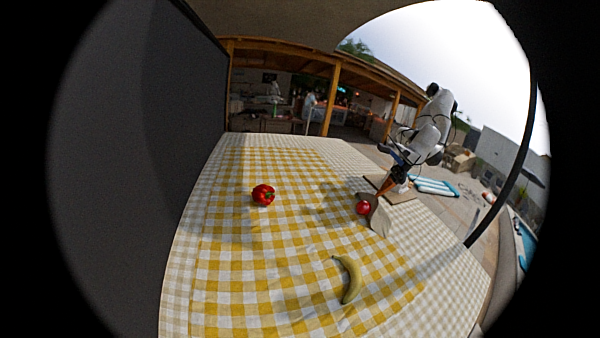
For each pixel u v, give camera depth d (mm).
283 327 208
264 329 196
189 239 368
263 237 452
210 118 826
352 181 874
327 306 266
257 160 926
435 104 454
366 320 219
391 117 4386
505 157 3179
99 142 95
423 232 517
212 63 650
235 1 927
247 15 1294
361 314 238
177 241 344
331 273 362
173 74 307
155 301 143
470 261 294
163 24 156
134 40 100
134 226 177
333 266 384
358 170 1027
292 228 508
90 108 61
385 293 288
